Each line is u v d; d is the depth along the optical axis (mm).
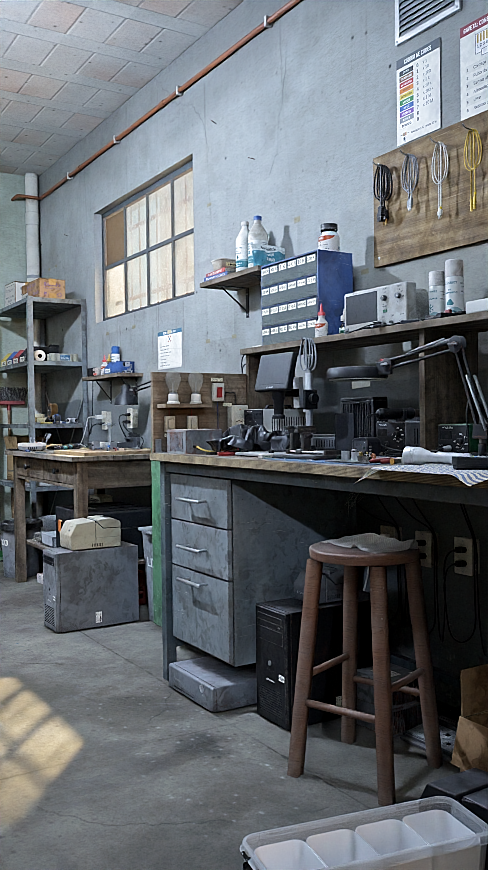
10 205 6261
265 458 2405
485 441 2144
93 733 2503
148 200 4793
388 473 1893
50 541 4583
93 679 3027
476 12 2548
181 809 2007
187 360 4266
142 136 4685
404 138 2828
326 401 3250
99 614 3776
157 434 3005
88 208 5440
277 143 3508
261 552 2705
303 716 2177
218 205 3954
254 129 3663
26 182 6248
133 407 4875
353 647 2363
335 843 1666
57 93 4740
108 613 3801
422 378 2381
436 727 2229
